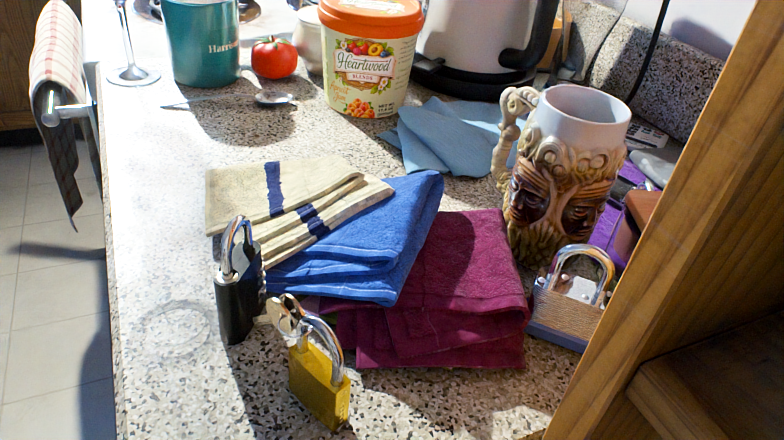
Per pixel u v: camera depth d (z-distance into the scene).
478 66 0.663
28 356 1.357
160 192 0.462
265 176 0.467
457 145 0.550
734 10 0.579
